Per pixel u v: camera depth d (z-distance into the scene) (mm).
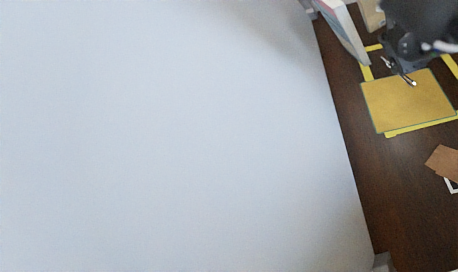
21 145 66
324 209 225
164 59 124
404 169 366
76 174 74
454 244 301
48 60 79
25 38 76
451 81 457
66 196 69
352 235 263
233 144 146
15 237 58
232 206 125
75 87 83
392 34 214
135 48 111
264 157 170
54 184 68
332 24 391
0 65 68
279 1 402
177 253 91
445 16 117
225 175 129
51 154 70
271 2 354
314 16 624
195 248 98
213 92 149
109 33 102
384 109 434
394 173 365
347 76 498
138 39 114
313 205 208
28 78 73
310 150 254
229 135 146
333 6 281
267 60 249
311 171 234
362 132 414
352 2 663
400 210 333
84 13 96
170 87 120
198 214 105
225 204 121
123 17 112
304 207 193
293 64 326
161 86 115
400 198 342
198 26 163
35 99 72
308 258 168
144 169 92
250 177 147
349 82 488
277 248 143
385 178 362
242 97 176
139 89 104
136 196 86
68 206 69
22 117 68
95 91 88
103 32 100
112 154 85
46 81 76
